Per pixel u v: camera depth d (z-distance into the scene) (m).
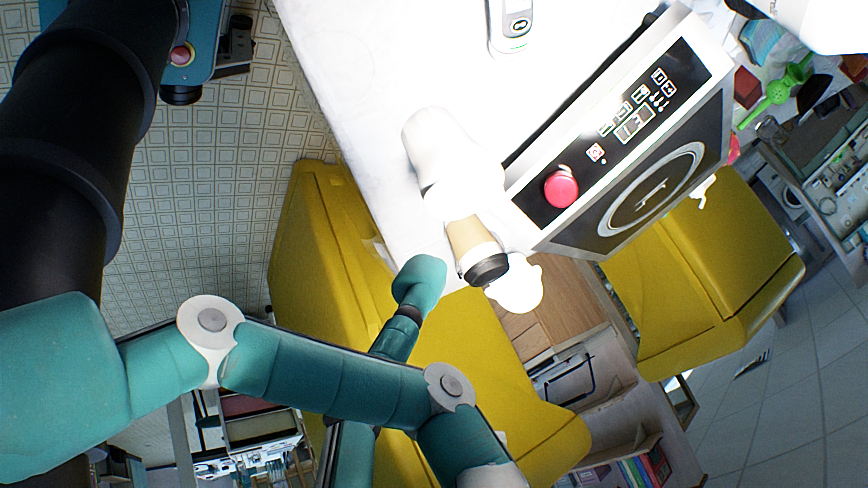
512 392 1.026
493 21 0.241
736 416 2.385
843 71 0.676
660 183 0.444
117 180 0.209
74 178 0.161
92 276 0.169
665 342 1.370
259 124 1.031
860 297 2.116
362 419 0.065
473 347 1.093
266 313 2.046
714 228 1.196
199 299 0.057
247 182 1.200
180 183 1.060
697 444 2.452
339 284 0.967
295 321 1.305
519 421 0.969
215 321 0.055
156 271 1.336
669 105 0.308
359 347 0.879
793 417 1.611
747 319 0.987
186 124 0.904
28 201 0.131
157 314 1.582
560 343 1.744
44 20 0.273
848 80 0.870
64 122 0.162
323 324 1.043
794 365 2.309
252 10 0.734
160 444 3.937
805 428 1.382
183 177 1.047
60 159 0.150
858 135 1.968
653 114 0.318
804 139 2.759
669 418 1.726
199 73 0.480
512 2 0.225
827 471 0.909
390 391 0.066
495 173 0.296
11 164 0.126
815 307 3.103
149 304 1.488
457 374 0.079
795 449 1.293
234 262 1.533
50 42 0.184
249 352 0.055
